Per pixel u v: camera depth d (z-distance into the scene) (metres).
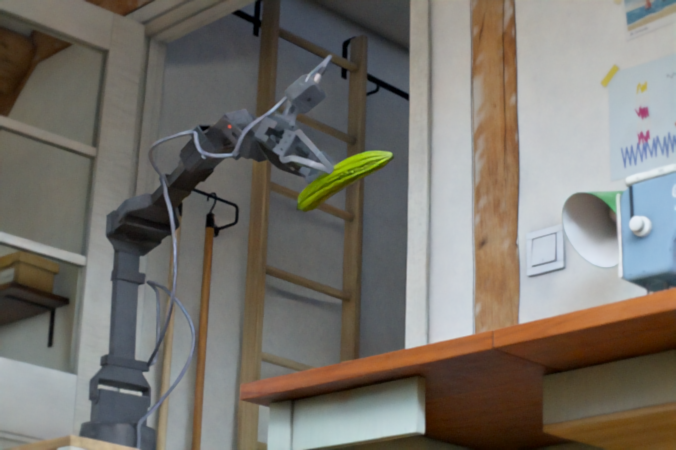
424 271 2.699
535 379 1.885
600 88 2.527
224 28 4.175
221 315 3.913
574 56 2.593
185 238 3.879
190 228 3.901
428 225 2.735
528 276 2.525
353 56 4.408
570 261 2.471
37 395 3.176
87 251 3.375
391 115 4.658
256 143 2.108
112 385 2.282
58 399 3.211
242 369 3.787
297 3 4.441
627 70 2.491
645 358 1.749
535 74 2.651
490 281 2.586
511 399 1.997
